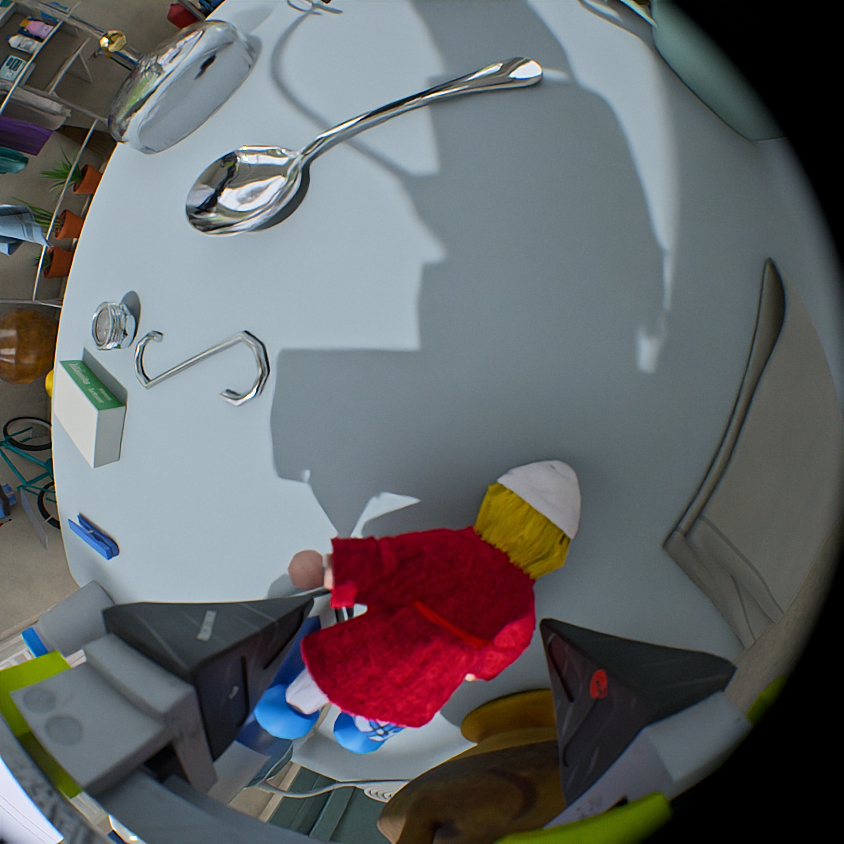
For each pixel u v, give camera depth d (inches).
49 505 57.70
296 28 3.16
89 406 5.35
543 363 3.05
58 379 6.00
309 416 4.28
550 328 2.95
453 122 2.84
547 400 3.08
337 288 3.88
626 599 2.65
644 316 2.35
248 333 4.48
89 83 31.75
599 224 2.39
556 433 3.08
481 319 3.27
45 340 54.24
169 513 5.86
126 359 5.77
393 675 2.15
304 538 4.61
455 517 3.70
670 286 2.06
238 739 2.58
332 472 4.27
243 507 4.99
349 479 4.19
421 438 3.75
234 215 4.01
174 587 6.39
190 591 6.13
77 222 54.24
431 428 3.69
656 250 2.06
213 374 4.84
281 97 3.66
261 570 5.08
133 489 6.31
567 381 2.95
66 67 18.96
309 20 3.01
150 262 5.18
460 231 3.18
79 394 5.51
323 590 4.31
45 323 54.44
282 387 4.38
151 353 5.40
